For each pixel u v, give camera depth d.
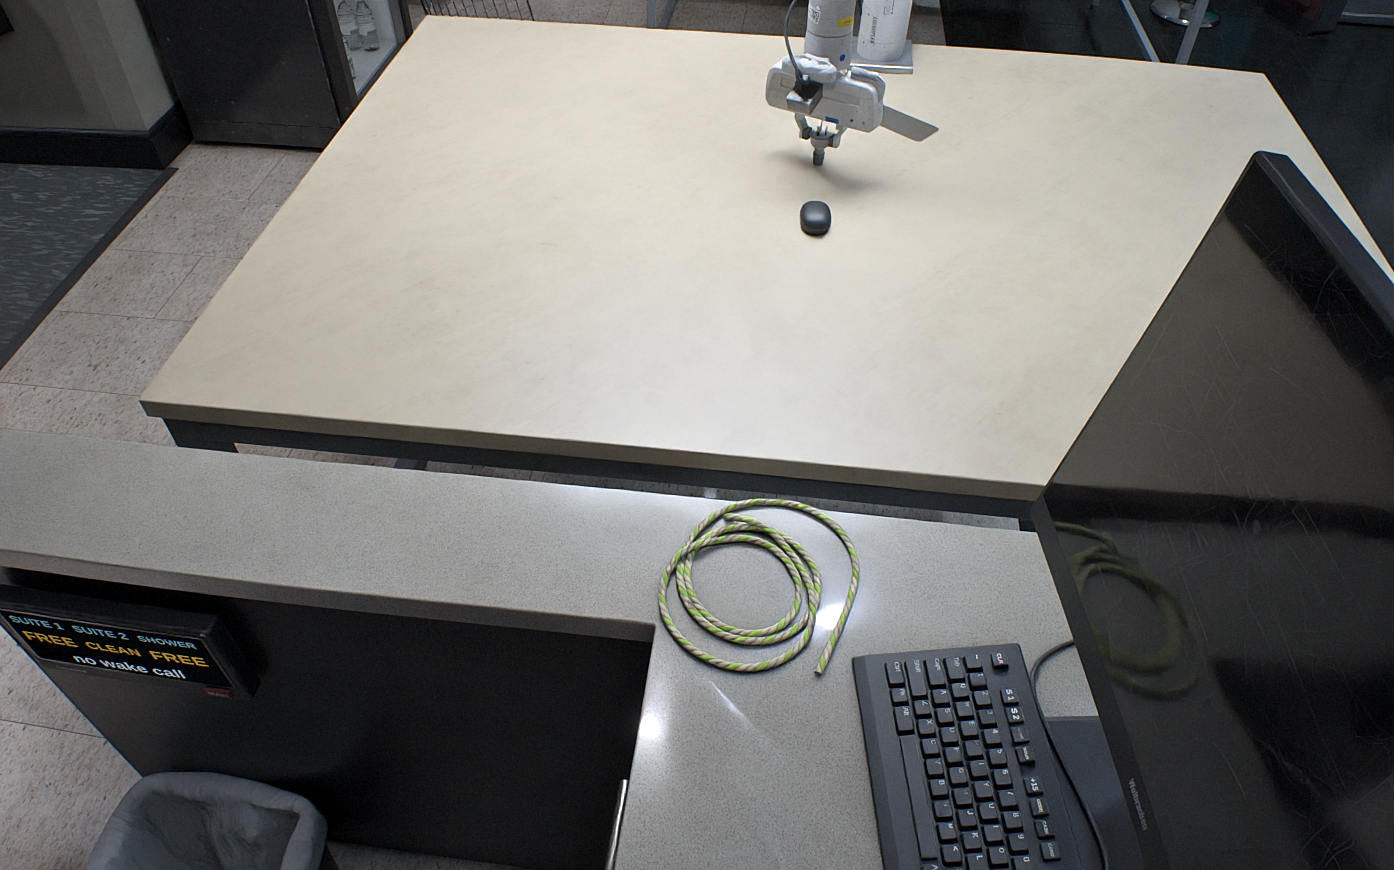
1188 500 0.627
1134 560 0.682
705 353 1.270
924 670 0.922
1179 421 0.644
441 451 1.216
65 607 1.085
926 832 0.812
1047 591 1.011
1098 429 0.745
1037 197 1.540
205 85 3.190
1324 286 0.519
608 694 1.124
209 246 2.958
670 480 1.204
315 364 1.248
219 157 3.330
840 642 0.965
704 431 1.167
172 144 3.299
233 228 3.027
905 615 0.989
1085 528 0.752
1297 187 0.555
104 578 1.050
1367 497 0.476
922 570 1.028
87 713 1.376
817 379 1.235
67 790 1.748
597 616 0.985
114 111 3.138
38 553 1.035
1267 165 0.575
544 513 1.079
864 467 1.128
